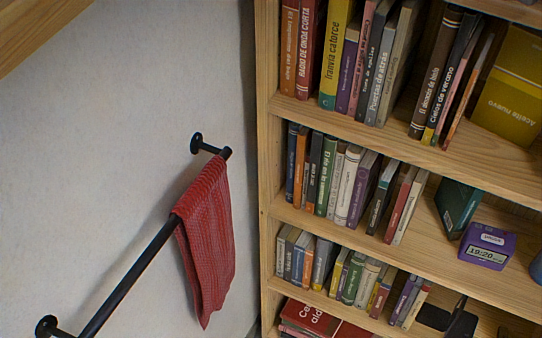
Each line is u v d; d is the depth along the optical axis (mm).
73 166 621
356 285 1341
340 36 792
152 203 828
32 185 572
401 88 913
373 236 1155
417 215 1190
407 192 993
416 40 853
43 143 562
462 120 921
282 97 928
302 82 892
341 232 1156
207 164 834
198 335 1303
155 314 1012
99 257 752
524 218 1200
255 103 1043
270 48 840
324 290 1460
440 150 882
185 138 841
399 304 1311
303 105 921
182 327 1177
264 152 1021
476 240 1076
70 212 651
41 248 628
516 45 779
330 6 760
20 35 365
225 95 909
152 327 1024
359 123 905
